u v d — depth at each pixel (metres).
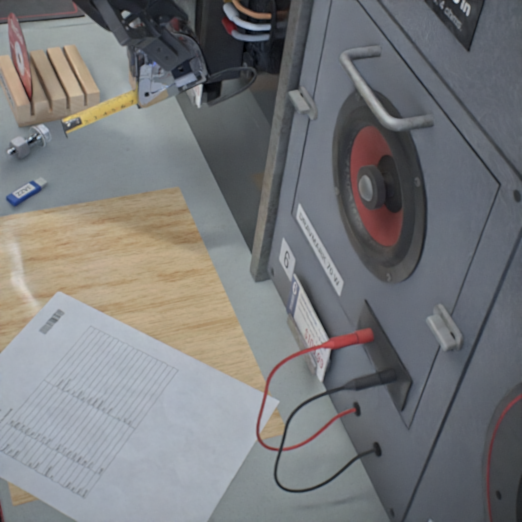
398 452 0.873
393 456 0.885
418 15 0.721
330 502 0.946
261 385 1.036
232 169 1.192
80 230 1.173
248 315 1.107
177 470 0.951
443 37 0.694
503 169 0.650
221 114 1.198
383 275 0.839
